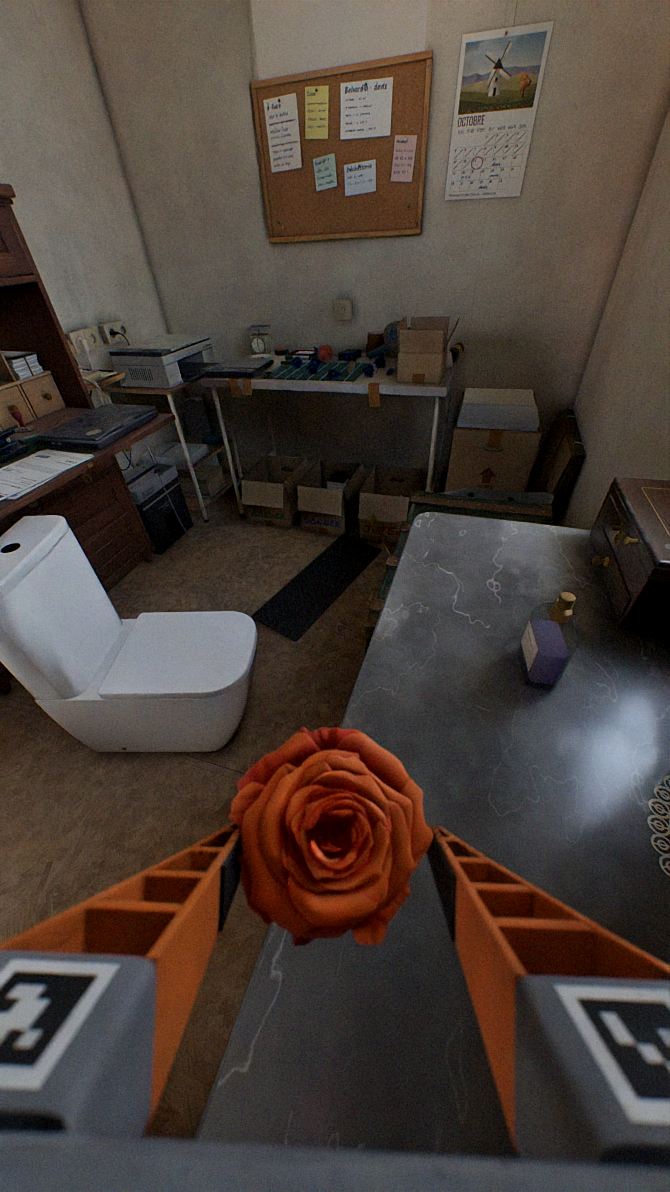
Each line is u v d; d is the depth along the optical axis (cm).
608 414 146.1
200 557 217.2
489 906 9.6
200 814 119.6
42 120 165.1
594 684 44.7
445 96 156.0
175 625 124.5
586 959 8.1
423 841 12.3
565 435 183.6
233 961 94.8
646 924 29.4
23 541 97.1
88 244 191.8
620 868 32.0
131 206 209.5
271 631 173.8
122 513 191.2
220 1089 24.6
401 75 155.1
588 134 151.4
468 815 35.4
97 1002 6.1
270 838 11.2
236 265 213.6
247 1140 23.2
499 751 39.5
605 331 171.2
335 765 12.3
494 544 65.1
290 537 227.5
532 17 139.2
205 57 168.9
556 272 177.9
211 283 222.8
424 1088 24.3
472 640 50.3
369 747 13.1
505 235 175.4
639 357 125.5
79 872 109.9
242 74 168.8
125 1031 5.9
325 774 12.0
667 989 6.6
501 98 151.9
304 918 10.8
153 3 163.7
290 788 11.9
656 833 33.7
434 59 151.2
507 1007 7.0
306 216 190.7
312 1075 24.9
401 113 161.2
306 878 10.9
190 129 184.8
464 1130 23.1
